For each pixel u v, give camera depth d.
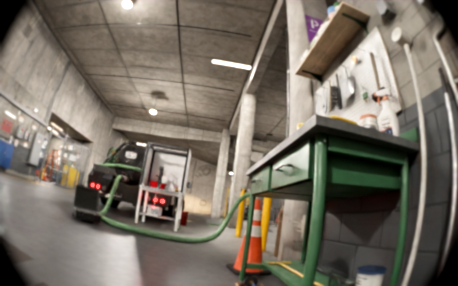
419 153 0.729
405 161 0.755
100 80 9.140
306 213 1.665
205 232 4.723
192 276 1.497
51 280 0.668
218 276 1.598
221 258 2.309
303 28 2.408
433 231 0.542
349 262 1.066
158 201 5.251
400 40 0.771
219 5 4.925
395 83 0.912
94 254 1.375
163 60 7.520
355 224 1.128
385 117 0.816
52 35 5.563
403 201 0.712
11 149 4.381
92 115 10.592
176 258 1.981
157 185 4.107
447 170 0.541
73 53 6.953
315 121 0.678
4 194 1.808
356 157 0.746
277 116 10.960
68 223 2.064
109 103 11.710
